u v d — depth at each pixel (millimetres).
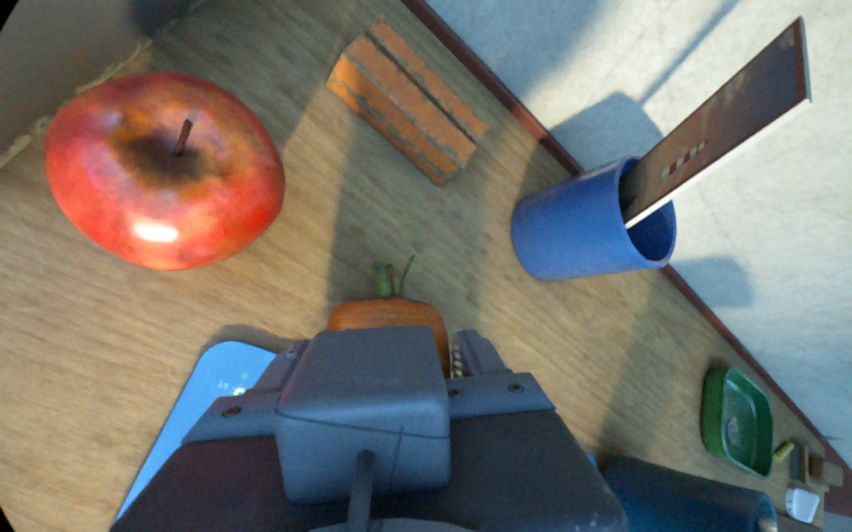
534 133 306
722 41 203
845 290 326
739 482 442
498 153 282
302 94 203
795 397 551
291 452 63
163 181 107
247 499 68
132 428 144
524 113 293
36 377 131
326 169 205
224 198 115
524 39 247
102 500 137
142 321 151
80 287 142
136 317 150
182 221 109
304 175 197
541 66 259
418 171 239
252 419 92
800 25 134
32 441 128
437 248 239
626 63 234
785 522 474
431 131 213
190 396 154
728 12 191
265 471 74
